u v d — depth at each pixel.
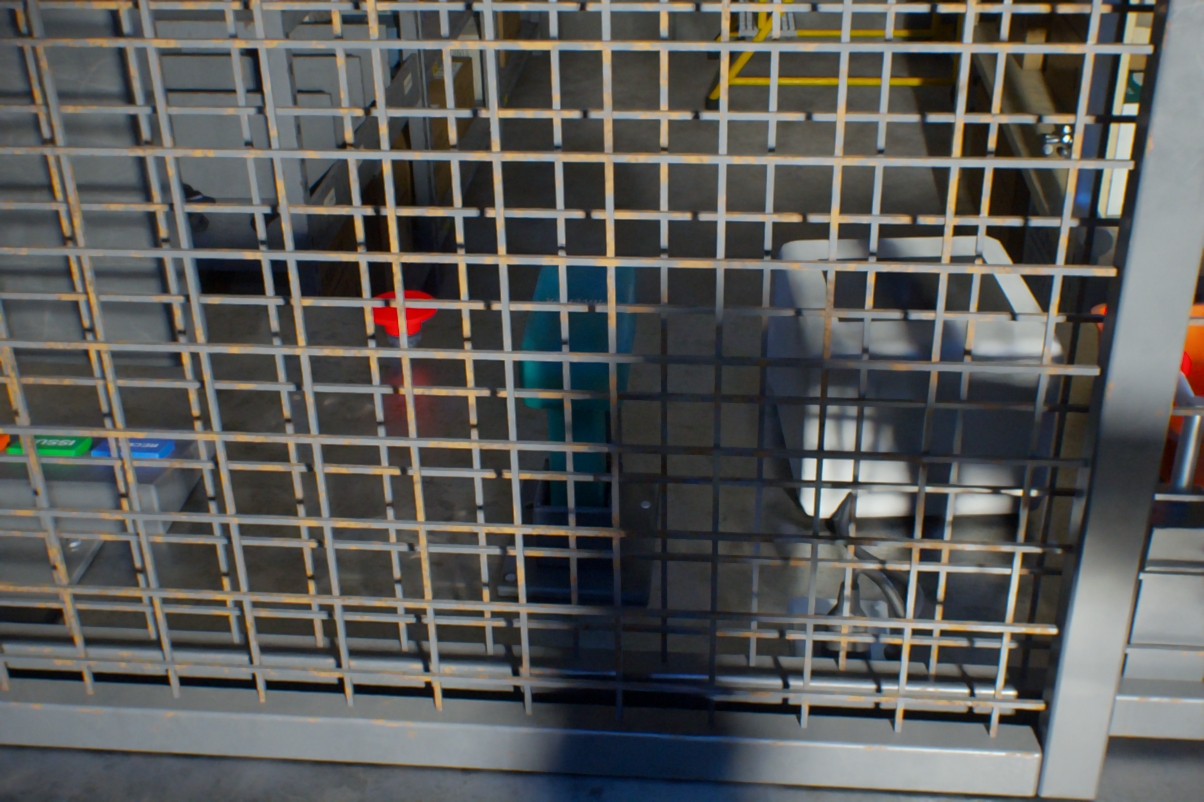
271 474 1.092
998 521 1.019
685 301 3.485
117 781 0.818
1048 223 0.686
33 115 0.805
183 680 0.863
